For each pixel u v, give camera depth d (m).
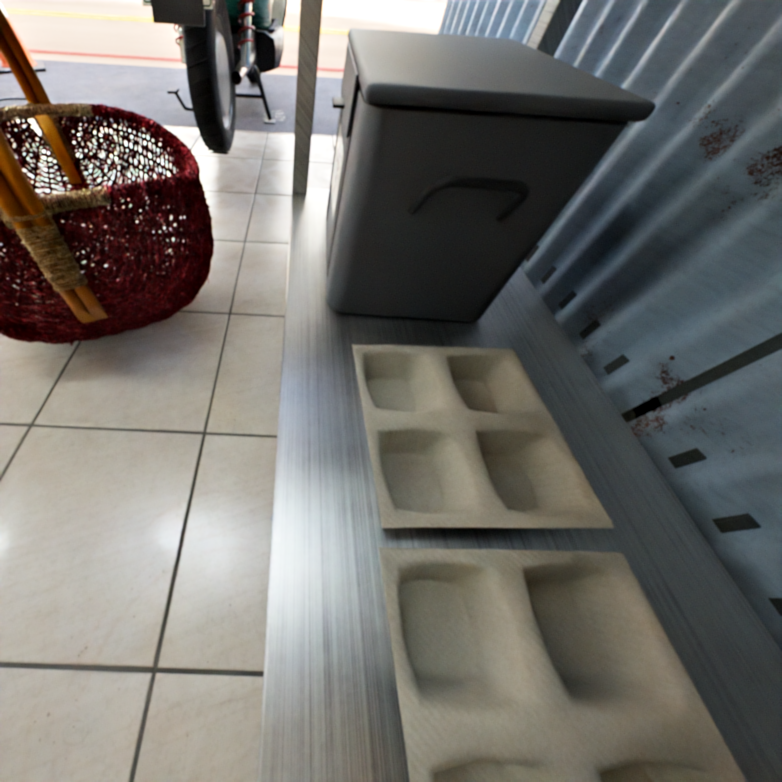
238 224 0.952
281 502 0.319
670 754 0.195
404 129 0.293
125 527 0.449
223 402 0.578
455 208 0.348
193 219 0.519
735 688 0.249
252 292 0.766
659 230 0.429
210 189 1.081
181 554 0.432
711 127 0.384
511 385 0.382
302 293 0.516
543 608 0.273
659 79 0.448
